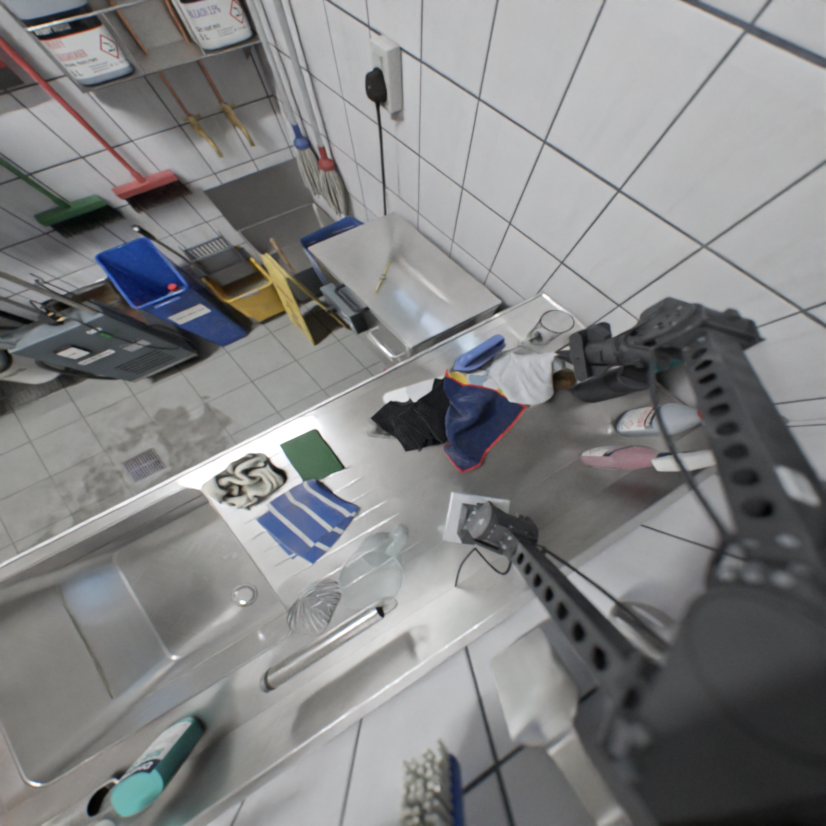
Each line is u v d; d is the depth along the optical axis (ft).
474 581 1.895
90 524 2.062
